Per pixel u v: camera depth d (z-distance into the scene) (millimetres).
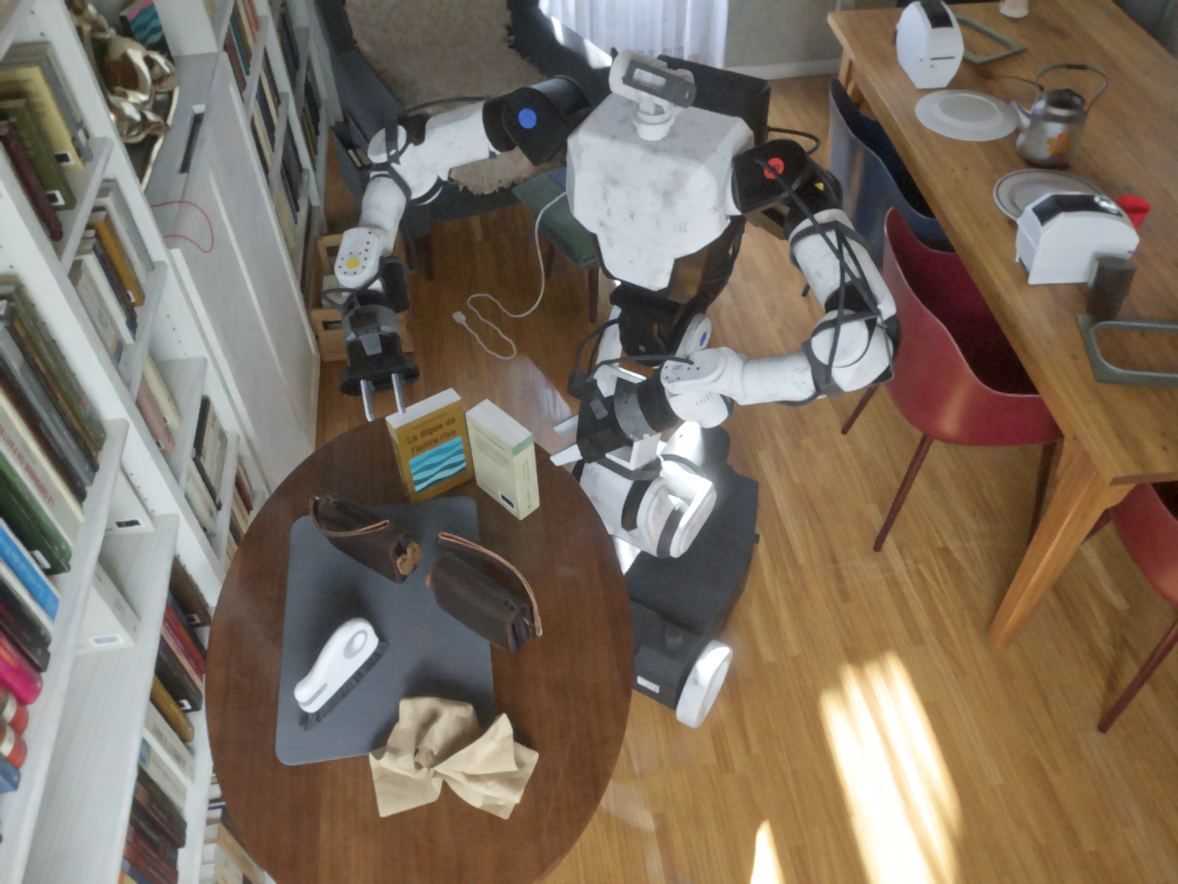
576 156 1468
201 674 1703
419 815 1308
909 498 2623
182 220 1772
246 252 2199
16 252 1203
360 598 1547
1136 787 2063
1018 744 2137
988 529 2544
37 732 1090
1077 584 2419
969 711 2194
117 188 1555
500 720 1315
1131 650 2288
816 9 4059
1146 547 1894
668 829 2031
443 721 1321
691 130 1439
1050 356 1893
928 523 2563
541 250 3436
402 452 1580
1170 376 1827
